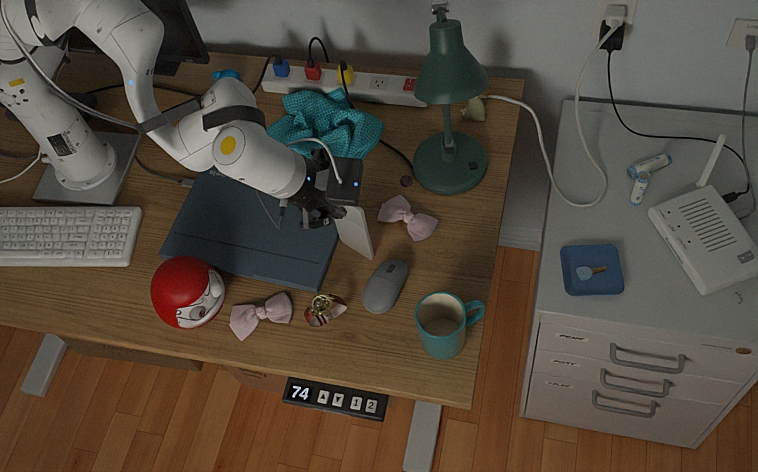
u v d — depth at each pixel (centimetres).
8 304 138.9
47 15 93.2
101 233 142.7
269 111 156.1
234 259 135.5
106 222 143.1
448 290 129.5
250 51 171.2
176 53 143.6
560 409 176.2
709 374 141.2
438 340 115.4
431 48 112.6
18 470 199.4
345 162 108.1
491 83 152.7
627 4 136.0
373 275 129.6
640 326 130.5
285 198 109.1
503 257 215.1
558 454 185.0
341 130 144.6
